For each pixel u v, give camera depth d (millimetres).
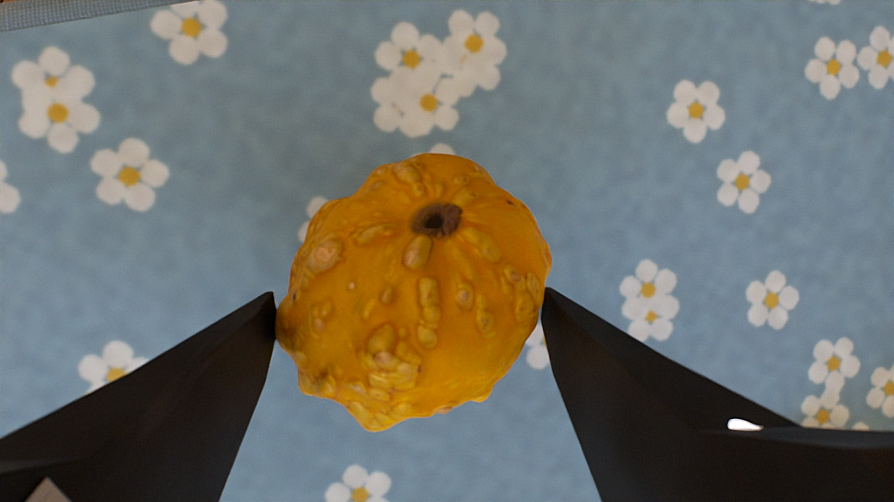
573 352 99
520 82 153
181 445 75
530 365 161
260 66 143
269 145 145
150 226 142
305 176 147
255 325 99
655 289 165
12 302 139
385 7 146
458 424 159
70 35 135
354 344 87
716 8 160
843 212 172
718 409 69
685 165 163
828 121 169
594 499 168
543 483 165
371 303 84
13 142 136
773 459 52
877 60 169
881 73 170
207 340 87
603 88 157
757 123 165
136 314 143
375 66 147
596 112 157
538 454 164
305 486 154
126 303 143
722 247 167
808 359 175
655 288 165
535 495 165
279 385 150
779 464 51
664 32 158
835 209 172
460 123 152
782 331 173
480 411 160
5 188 136
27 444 59
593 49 156
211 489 85
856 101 169
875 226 174
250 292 147
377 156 149
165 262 143
